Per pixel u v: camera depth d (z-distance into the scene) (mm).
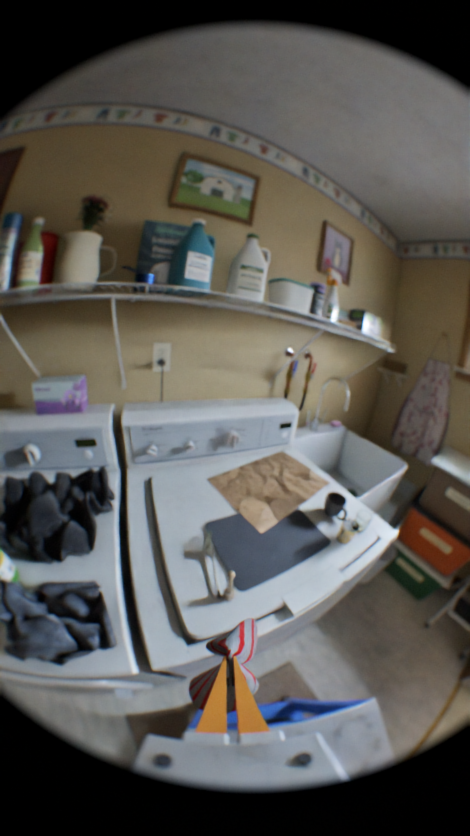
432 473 903
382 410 1595
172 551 368
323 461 1327
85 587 208
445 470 812
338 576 347
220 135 452
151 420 598
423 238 989
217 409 727
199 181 535
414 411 1305
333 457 1375
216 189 579
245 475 668
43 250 323
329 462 1369
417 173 455
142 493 521
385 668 436
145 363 749
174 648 187
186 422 646
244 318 876
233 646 103
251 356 960
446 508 794
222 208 629
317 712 181
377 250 1096
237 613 265
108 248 450
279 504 553
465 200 430
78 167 293
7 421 368
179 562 347
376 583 999
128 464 594
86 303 557
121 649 155
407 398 1352
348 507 579
